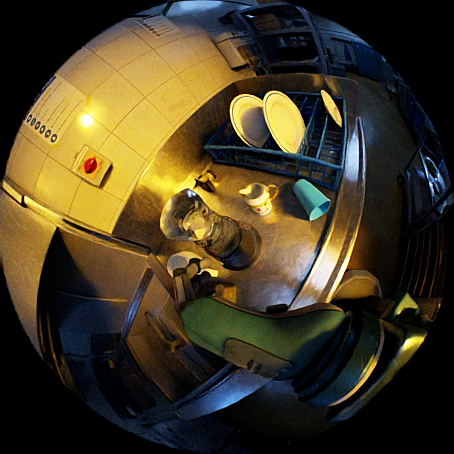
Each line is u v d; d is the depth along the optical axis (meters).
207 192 0.529
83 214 0.341
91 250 0.344
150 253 0.599
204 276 0.161
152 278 0.563
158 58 0.235
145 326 0.615
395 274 0.511
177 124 0.502
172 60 0.280
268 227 0.370
